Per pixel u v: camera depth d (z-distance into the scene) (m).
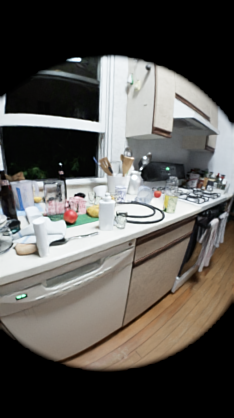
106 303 0.670
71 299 0.521
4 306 0.366
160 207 0.865
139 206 0.870
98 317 0.679
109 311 0.717
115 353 0.802
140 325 0.995
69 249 0.438
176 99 0.902
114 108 0.988
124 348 0.835
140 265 0.716
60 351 0.614
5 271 0.331
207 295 1.214
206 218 1.040
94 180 1.087
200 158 1.708
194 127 1.297
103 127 1.061
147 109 0.884
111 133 1.067
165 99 0.842
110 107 0.987
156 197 1.071
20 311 0.409
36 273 0.374
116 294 0.692
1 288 0.346
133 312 0.898
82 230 0.557
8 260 0.371
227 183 1.484
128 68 0.917
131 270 0.702
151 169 1.312
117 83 0.926
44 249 0.386
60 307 0.503
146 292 0.891
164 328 0.960
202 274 1.488
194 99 1.015
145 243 0.671
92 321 0.662
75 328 0.605
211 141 1.399
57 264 0.404
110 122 1.031
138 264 0.705
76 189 1.043
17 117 0.735
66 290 0.468
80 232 0.542
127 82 0.921
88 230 0.559
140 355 0.781
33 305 0.426
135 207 0.849
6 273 0.327
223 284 1.316
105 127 1.060
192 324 0.961
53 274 0.431
